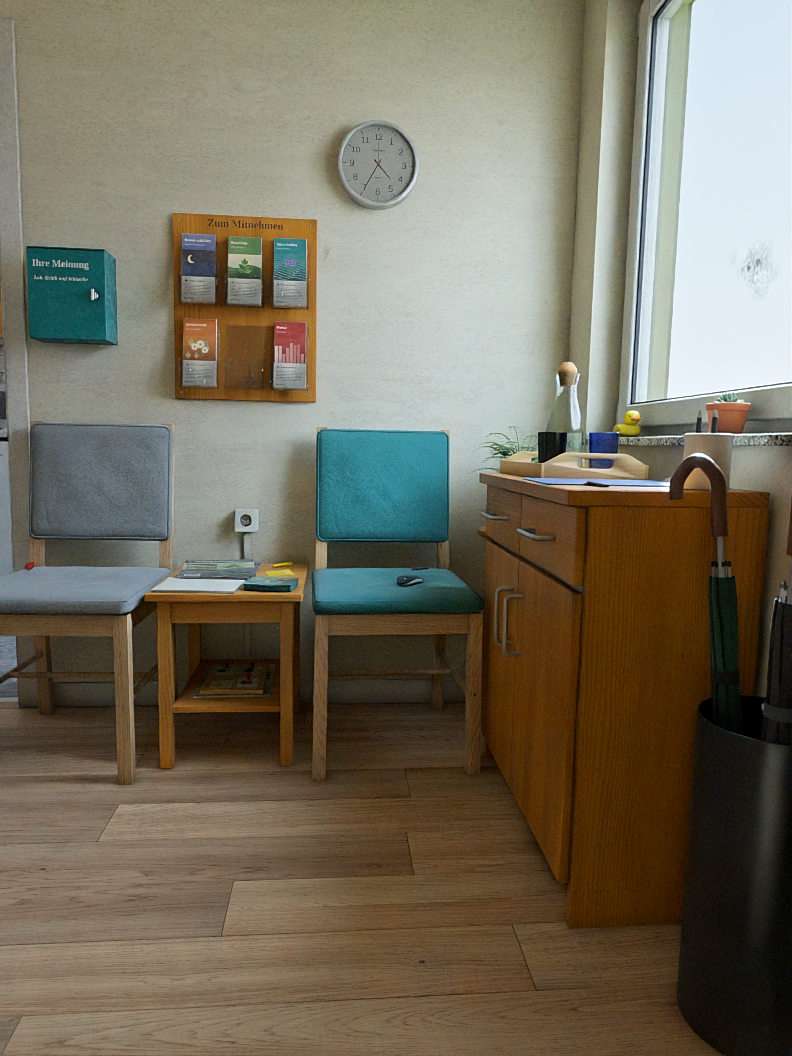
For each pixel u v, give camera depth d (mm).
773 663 952
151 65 2136
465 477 2365
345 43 2177
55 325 2094
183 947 1231
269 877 1434
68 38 2108
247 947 1234
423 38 2195
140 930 1271
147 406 2249
